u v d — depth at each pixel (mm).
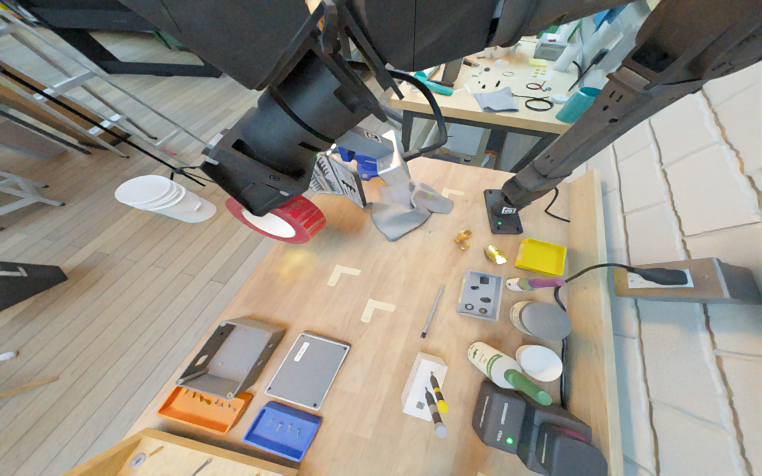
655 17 156
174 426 303
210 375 328
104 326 1130
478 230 474
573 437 242
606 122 213
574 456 228
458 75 809
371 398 323
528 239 438
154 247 1358
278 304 387
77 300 1191
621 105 195
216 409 310
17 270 1099
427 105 717
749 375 208
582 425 264
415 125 2033
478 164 1499
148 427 302
